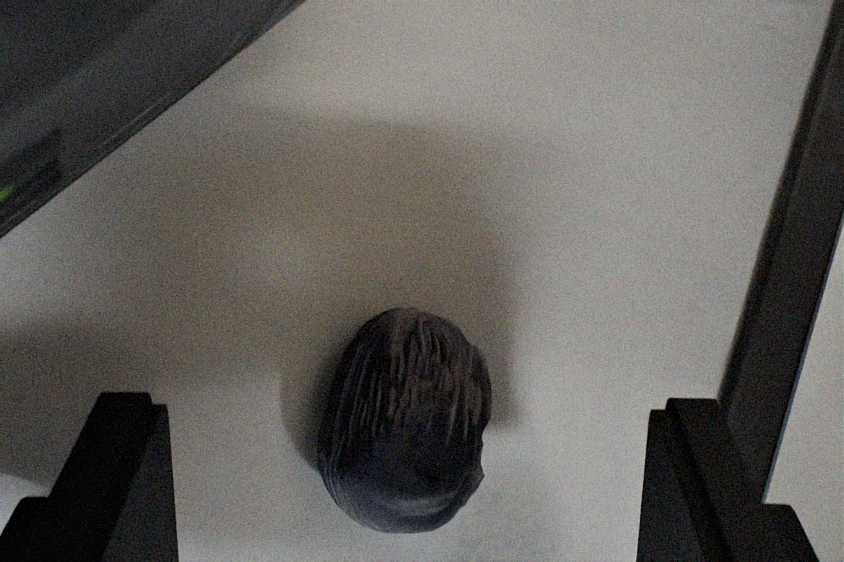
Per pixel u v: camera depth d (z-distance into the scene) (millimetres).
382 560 186
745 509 127
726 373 199
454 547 189
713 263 198
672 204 196
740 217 199
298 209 181
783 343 198
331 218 182
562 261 192
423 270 186
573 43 191
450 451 169
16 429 173
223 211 178
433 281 187
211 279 178
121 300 175
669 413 147
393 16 184
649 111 194
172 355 177
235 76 178
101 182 174
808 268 199
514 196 189
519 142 189
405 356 168
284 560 183
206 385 179
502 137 188
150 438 141
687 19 195
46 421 174
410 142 185
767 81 199
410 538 187
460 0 186
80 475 131
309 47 181
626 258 194
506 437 190
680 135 196
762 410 197
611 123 193
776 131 200
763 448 198
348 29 182
